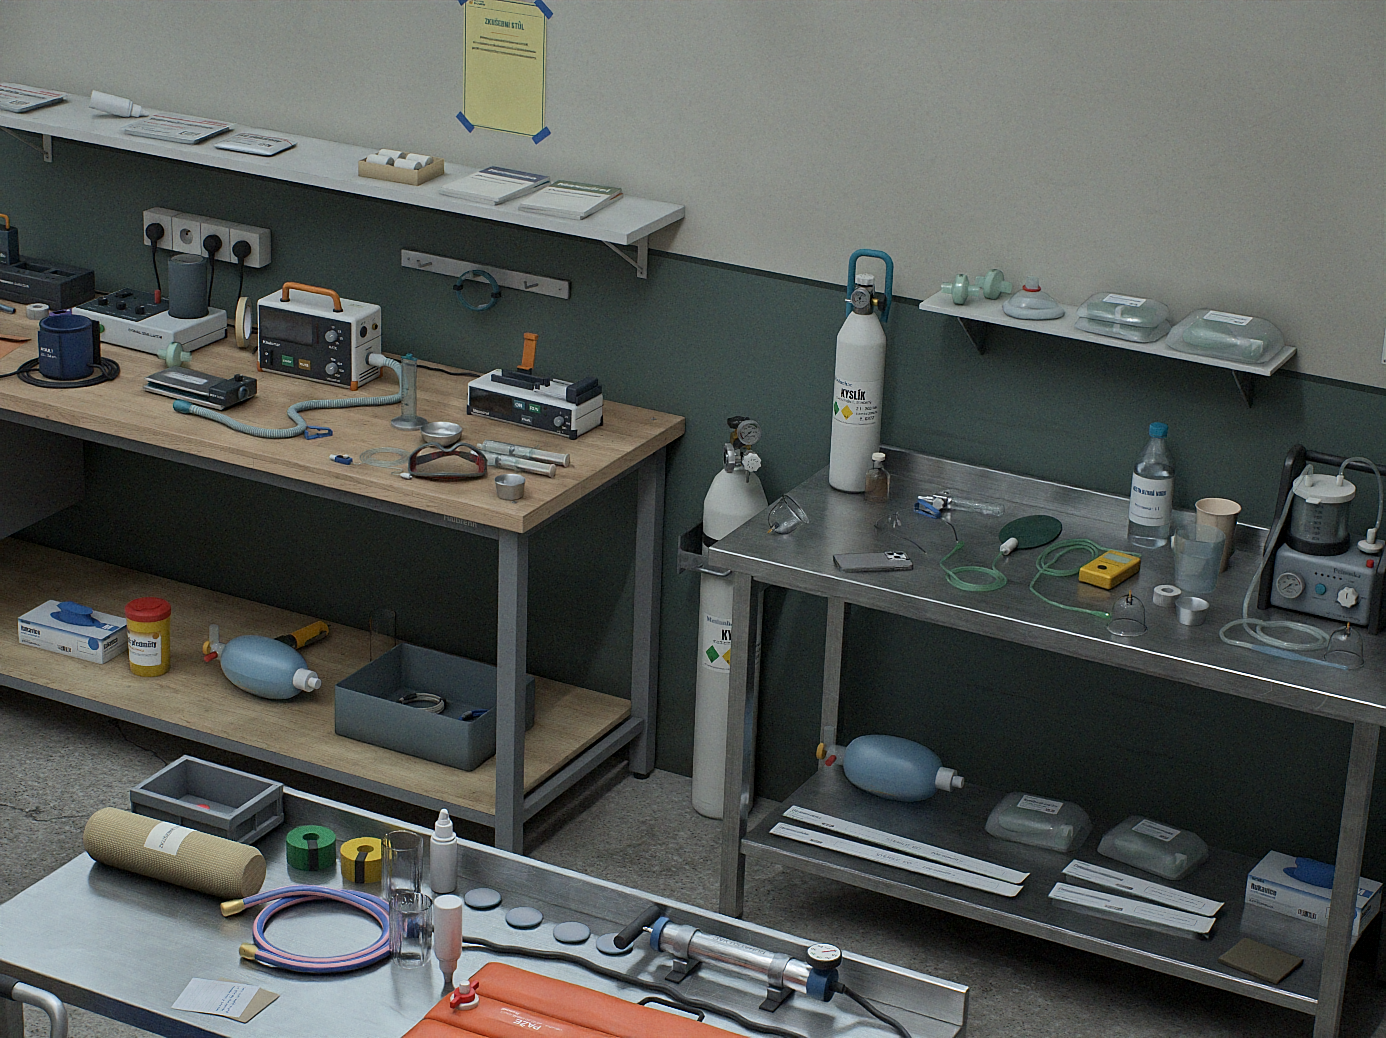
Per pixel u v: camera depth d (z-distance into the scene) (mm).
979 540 6082
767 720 6792
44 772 6843
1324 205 5799
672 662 6865
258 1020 4396
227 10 6870
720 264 6472
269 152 6692
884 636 6576
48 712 7132
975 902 6030
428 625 7165
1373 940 6251
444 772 6530
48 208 7308
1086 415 6178
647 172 6484
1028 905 6027
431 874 4766
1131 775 6397
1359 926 5954
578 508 6851
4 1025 4631
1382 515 5944
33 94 7080
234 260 7026
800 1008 4486
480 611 7078
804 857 6182
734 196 6403
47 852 6494
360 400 6609
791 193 6336
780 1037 4408
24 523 7243
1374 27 5643
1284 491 5769
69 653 7007
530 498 6146
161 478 7413
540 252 6679
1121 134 5947
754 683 6652
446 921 4457
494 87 6597
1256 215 5869
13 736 7007
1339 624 5755
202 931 4629
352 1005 4445
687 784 6912
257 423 6492
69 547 7631
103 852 4767
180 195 7104
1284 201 5834
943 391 6316
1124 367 6104
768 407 6529
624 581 6856
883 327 6334
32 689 6918
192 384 6610
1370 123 5705
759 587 6488
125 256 7242
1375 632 5710
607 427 6554
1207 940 5924
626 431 6535
